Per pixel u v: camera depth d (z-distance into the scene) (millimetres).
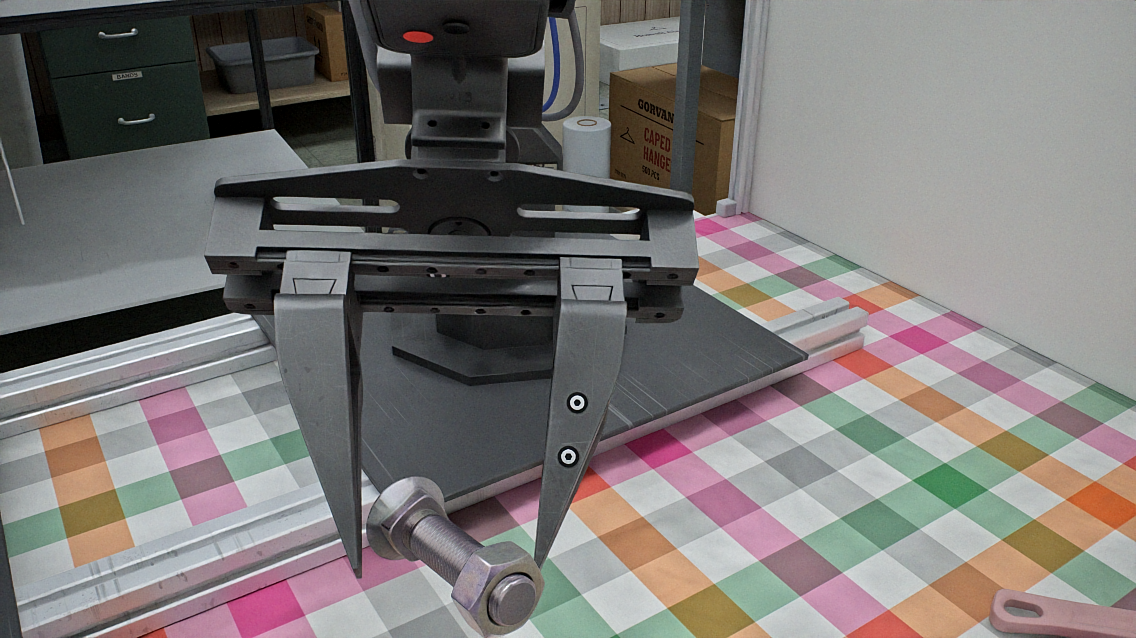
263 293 302
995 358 886
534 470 719
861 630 596
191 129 3268
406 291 307
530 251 289
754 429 786
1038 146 839
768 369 781
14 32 1651
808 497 710
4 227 2342
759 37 1085
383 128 2204
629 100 2544
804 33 1036
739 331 836
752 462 747
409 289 307
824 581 633
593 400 266
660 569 643
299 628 595
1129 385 825
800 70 1056
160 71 3135
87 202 2486
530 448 685
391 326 822
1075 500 706
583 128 2078
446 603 615
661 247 294
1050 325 876
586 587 628
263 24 3865
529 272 293
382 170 280
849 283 1021
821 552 658
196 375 836
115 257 2191
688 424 791
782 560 651
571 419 264
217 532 614
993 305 923
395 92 315
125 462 741
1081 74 788
